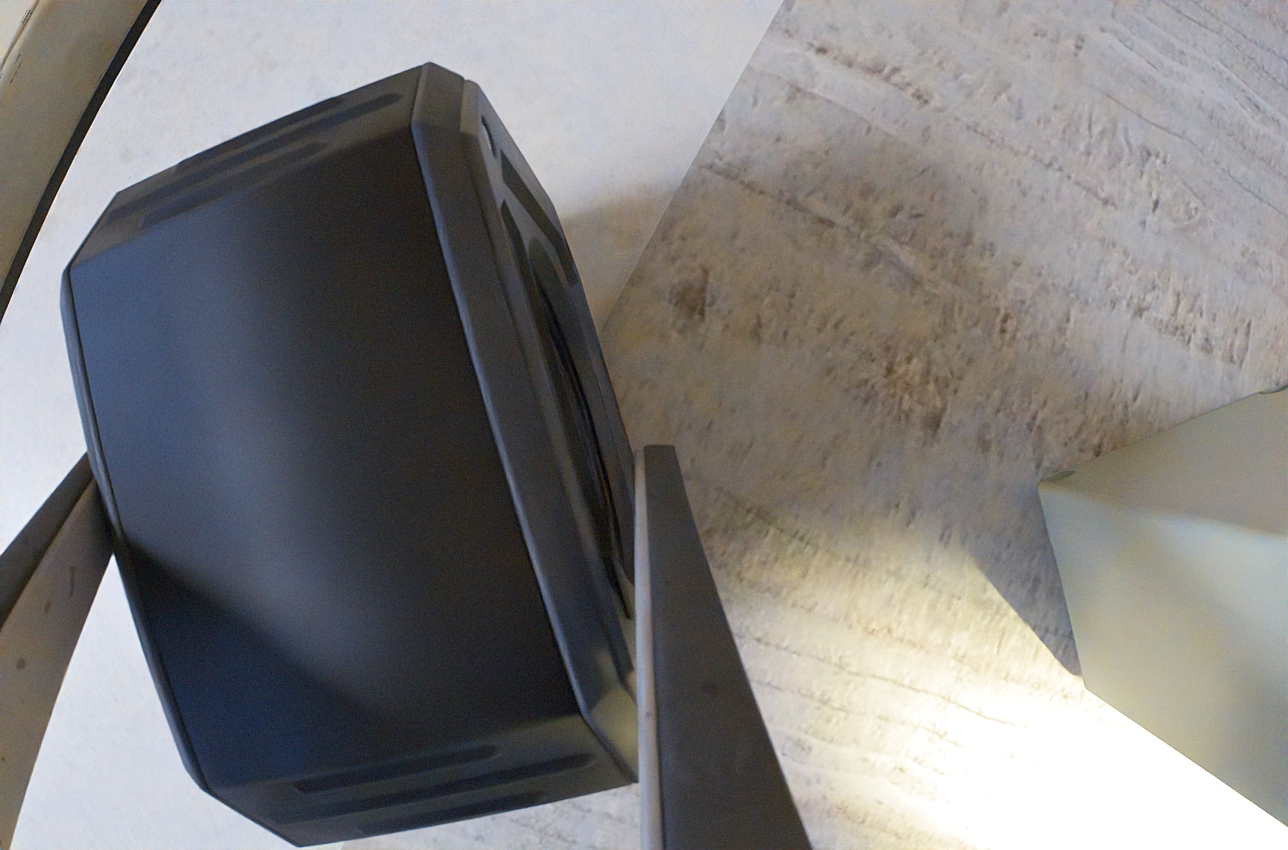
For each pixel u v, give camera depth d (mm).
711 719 73
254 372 90
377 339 89
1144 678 154
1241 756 122
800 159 188
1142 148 188
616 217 191
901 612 191
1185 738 141
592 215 191
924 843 193
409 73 103
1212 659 126
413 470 89
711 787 67
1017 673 192
